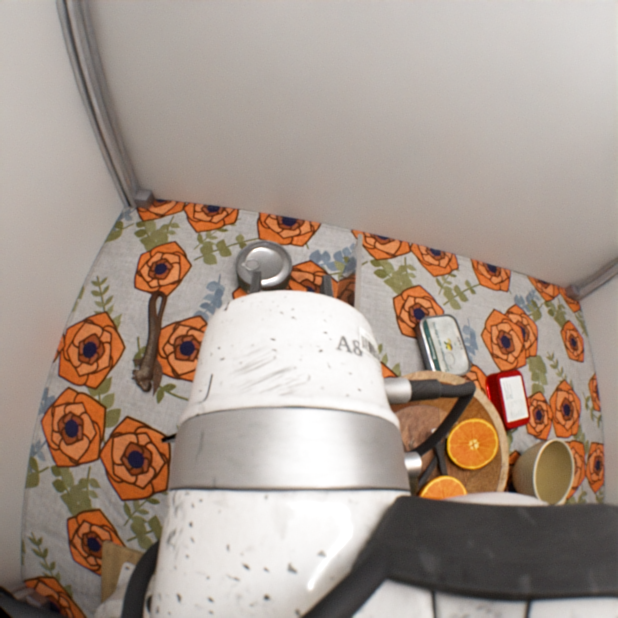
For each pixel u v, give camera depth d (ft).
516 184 1.253
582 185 1.116
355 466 0.200
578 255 1.586
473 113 0.988
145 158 1.376
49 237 0.999
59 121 0.835
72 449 0.971
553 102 0.813
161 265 1.471
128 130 1.200
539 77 0.746
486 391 1.436
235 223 1.669
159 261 1.479
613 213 1.184
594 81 0.644
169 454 1.075
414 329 1.539
